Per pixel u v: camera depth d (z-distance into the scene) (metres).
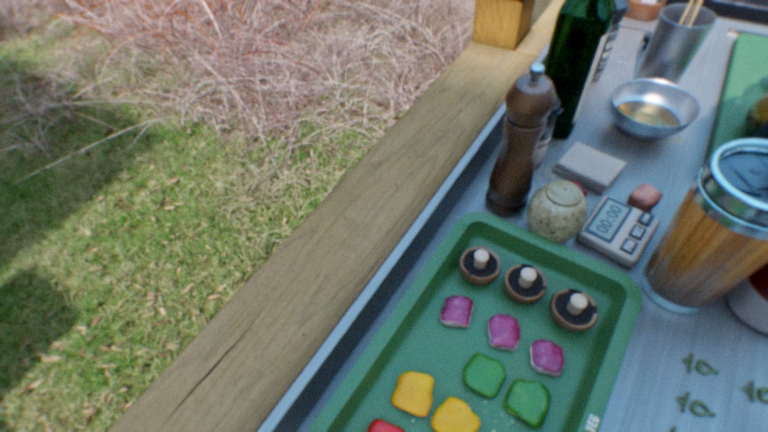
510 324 0.413
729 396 0.364
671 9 0.581
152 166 2.605
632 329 0.382
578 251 0.475
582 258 0.436
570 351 0.402
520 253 0.472
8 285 2.106
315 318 0.457
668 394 0.371
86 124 2.996
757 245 0.307
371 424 0.372
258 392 0.411
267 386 0.414
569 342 0.408
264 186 2.396
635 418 0.361
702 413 0.356
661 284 0.405
